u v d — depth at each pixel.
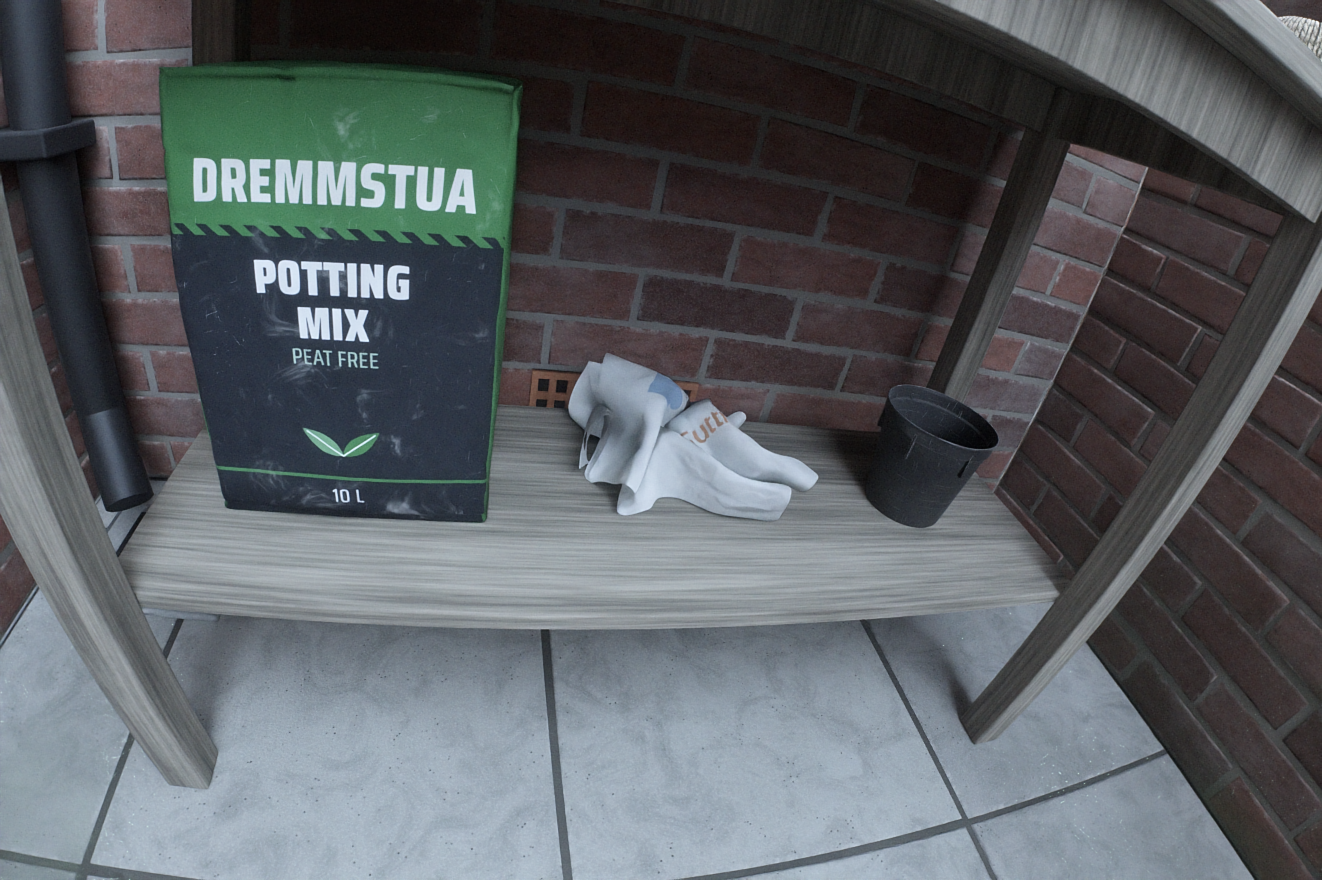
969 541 0.648
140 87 0.520
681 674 0.730
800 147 0.707
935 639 0.845
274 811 0.487
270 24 0.523
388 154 0.349
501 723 0.629
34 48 0.406
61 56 0.440
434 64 0.589
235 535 0.459
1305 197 0.316
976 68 0.569
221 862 0.432
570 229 0.726
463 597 0.462
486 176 0.371
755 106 0.674
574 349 0.820
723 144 0.693
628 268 0.770
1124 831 0.593
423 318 0.415
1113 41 0.245
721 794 0.602
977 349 0.776
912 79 0.571
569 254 0.744
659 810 0.577
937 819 0.601
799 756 0.655
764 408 0.931
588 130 0.659
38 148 0.442
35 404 0.267
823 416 0.958
